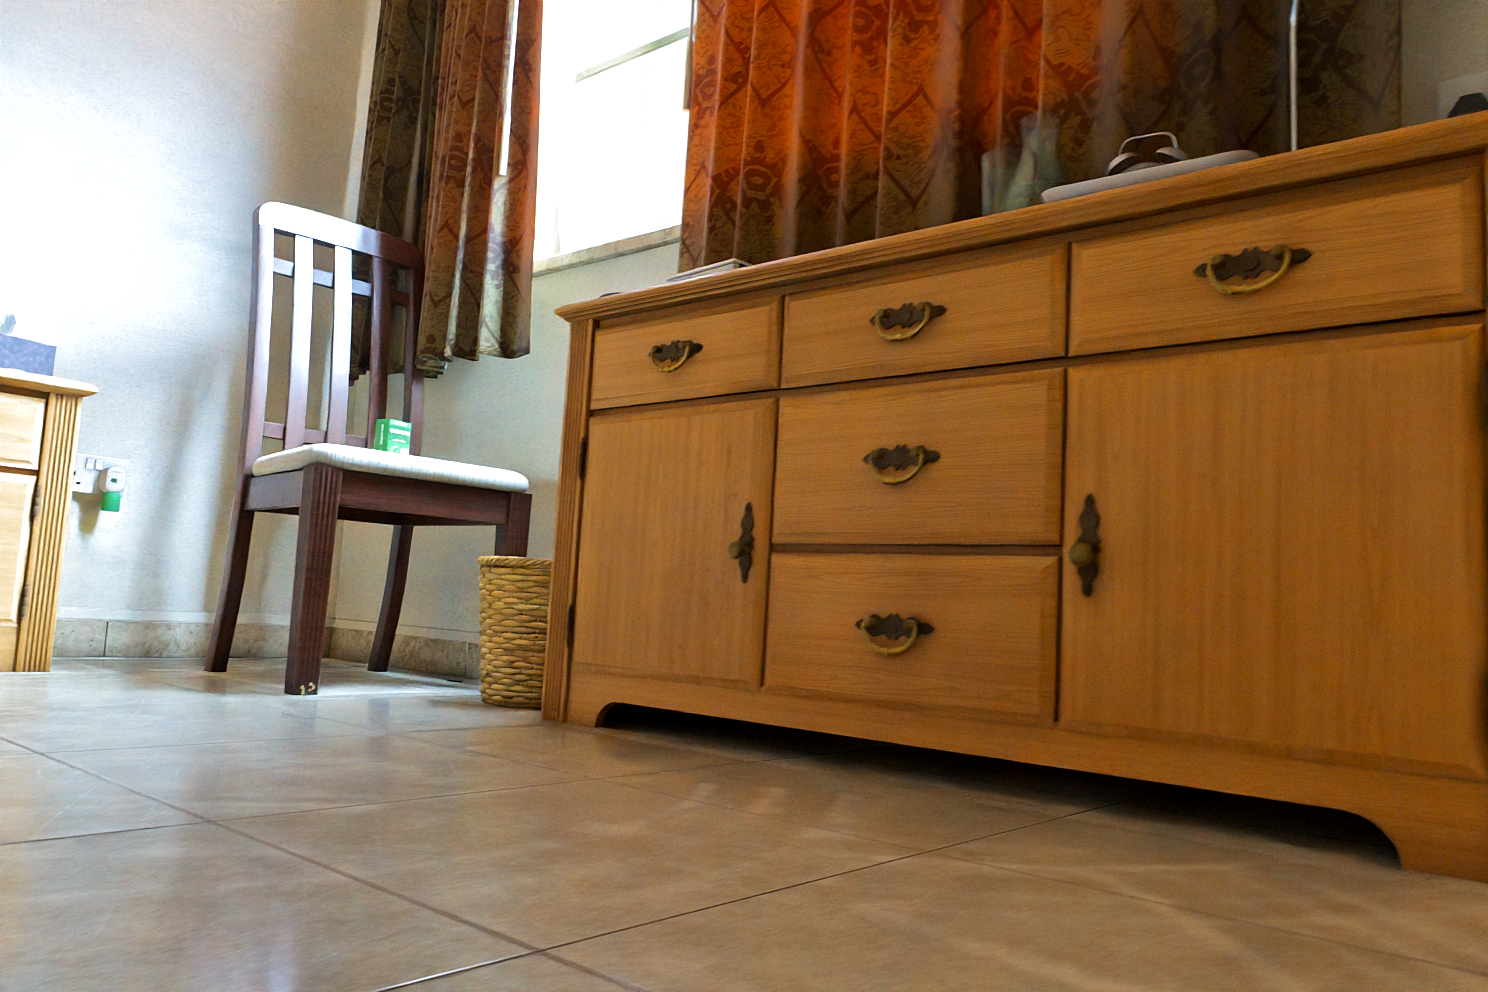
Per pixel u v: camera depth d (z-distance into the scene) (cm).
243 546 229.6
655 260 229.3
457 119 256.9
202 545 271.2
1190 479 114.4
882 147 174.7
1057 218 126.9
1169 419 116.6
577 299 244.8
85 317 252.2
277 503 214.2
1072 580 121.7
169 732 139.3
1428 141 102.5
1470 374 99.4
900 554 137.7
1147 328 119.3
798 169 186.2
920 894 79.9
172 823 88.7
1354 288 106.3
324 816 94.7
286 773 114.6
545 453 246.0
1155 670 114.5
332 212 299.6
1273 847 105.5
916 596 134.5
